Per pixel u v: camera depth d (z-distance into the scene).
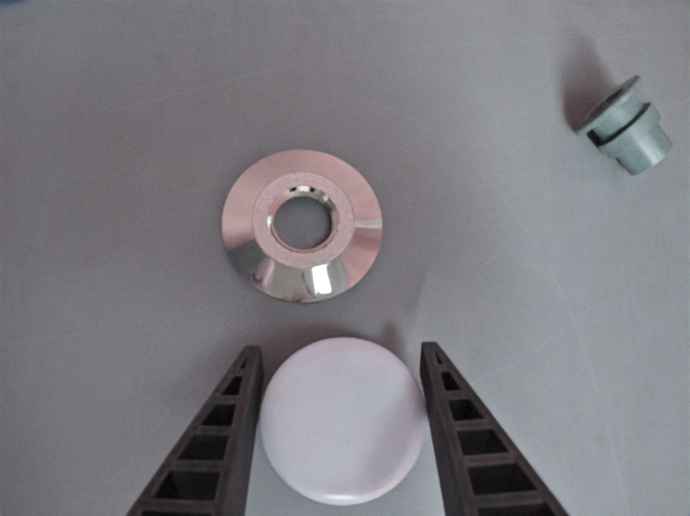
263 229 0.154
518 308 0.165
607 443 0.158
